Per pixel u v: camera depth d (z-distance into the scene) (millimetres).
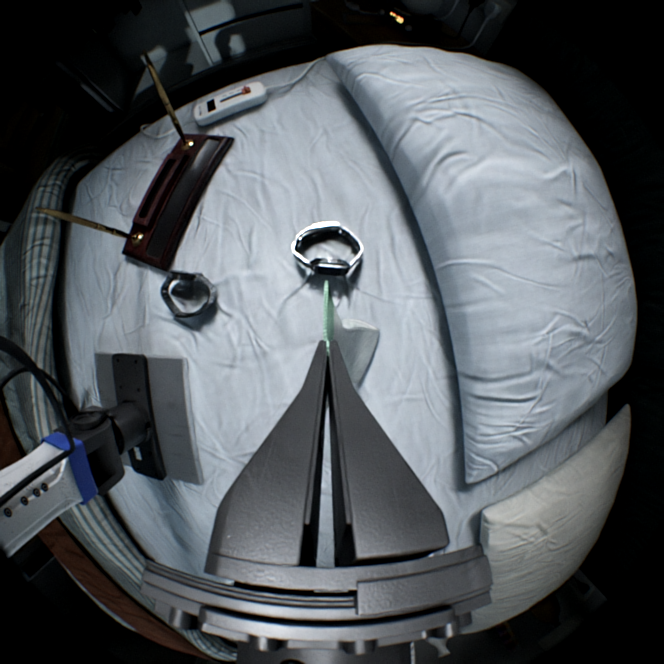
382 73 186
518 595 207
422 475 309
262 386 305
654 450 155
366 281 296
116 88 578
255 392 305
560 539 201
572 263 161
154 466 291
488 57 254
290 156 287
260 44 663
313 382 79
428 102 175
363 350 271
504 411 211
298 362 302
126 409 259
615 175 169
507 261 185
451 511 314
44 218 228
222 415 308
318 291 298
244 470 52
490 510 263
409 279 296
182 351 305
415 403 304
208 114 261
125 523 328
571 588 294
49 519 76
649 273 171
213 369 305
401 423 305
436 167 193
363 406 71
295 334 301
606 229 151
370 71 191
